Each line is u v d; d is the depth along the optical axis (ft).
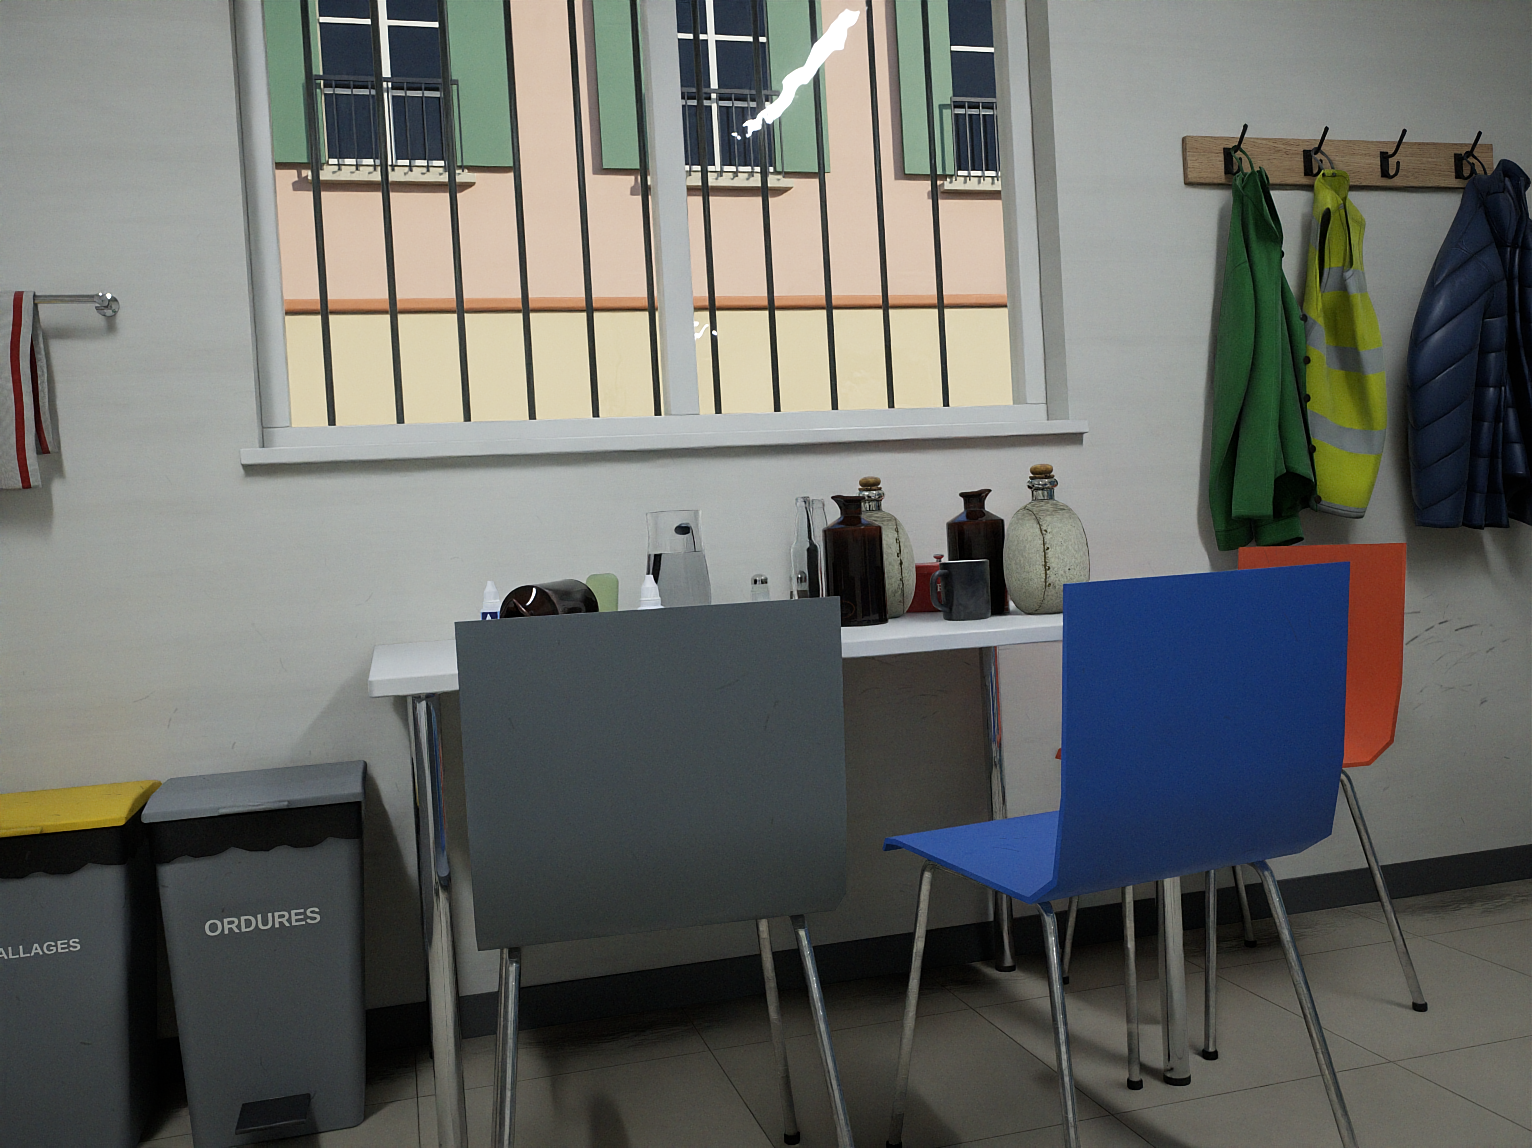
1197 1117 6.506
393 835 8.050
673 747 4.841
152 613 7.685
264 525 7.841
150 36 7.655
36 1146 6.542
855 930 8.838
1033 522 7.224
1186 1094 6.774
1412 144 9.874
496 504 8.195
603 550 8.372
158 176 7.673
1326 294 9.483
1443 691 10.066
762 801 4.932
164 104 7.678
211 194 7.749
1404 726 9.975
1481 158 10.039
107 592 7.621
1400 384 9.939
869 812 8.856
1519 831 10.264
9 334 7.227
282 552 7.869
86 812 6.584
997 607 7.498
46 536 7.535
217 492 7.771
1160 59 9.383
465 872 8.165
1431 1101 6.532
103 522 7.612
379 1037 8.013
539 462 8.262
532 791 4.755
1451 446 9.392
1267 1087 6.801
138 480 7.659
